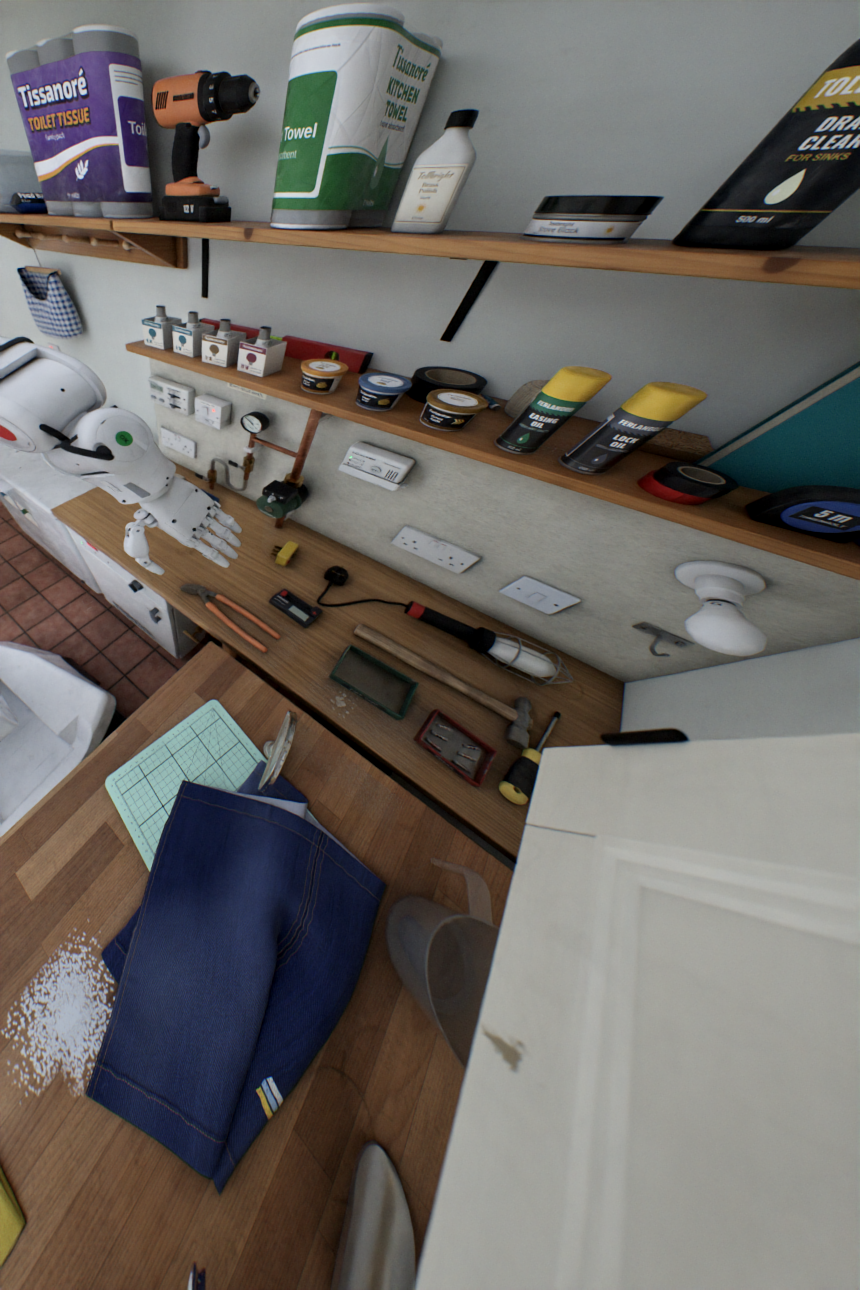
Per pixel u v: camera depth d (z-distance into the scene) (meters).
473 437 0.567
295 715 0.576
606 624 0.653
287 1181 0.342
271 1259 0.317
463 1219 0.137
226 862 0.501
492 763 0.600
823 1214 0.093
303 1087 0.379
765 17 0.349
